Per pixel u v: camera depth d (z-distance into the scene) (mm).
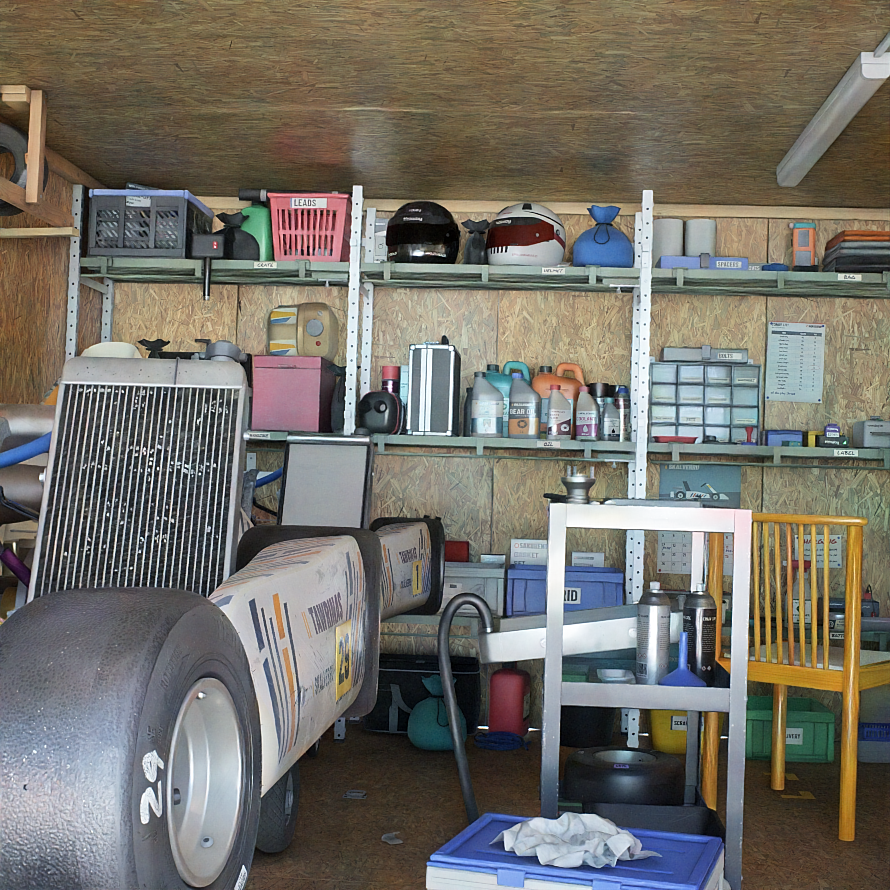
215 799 960
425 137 4220
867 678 3643
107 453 1724
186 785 958
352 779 4119
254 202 5038
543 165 4548
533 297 5122
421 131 4149
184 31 3273
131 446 1726
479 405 4740
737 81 3533
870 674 3658
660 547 5051
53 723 803
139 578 1656
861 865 3316
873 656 3807
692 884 1881
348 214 4863
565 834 2081
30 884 793
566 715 4734
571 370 4954
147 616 860
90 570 1657
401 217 4818
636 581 4635
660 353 5003
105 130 4248
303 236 5153
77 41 3371
